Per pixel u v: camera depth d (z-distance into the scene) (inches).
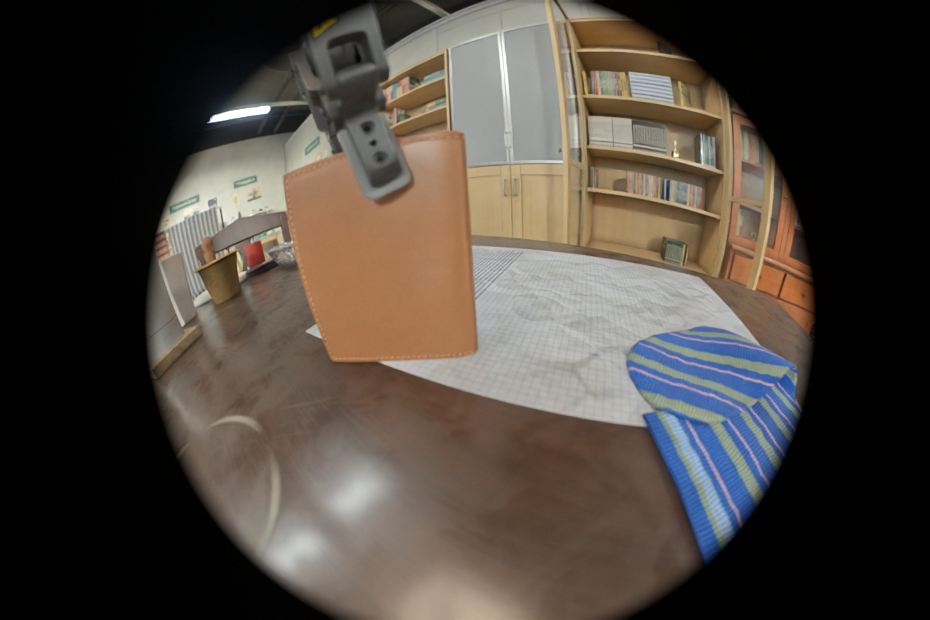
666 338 5.60
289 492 2.51
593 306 7.83
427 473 3.29
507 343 6.31
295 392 4.72
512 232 56.41
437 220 4.28
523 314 7.58
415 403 4.65
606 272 10.82
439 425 4.17
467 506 2.79
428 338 5.52
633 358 5.12
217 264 10.67
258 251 20.21
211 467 2.20
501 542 2.26
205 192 75.46
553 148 41.66
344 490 2.83
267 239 125.82
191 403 3.47
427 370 5.52
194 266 40.05
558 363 5.48
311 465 3.12
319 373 5.40
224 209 95.56
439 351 5.72
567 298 8.44
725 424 2.80
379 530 2.33
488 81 38.65
